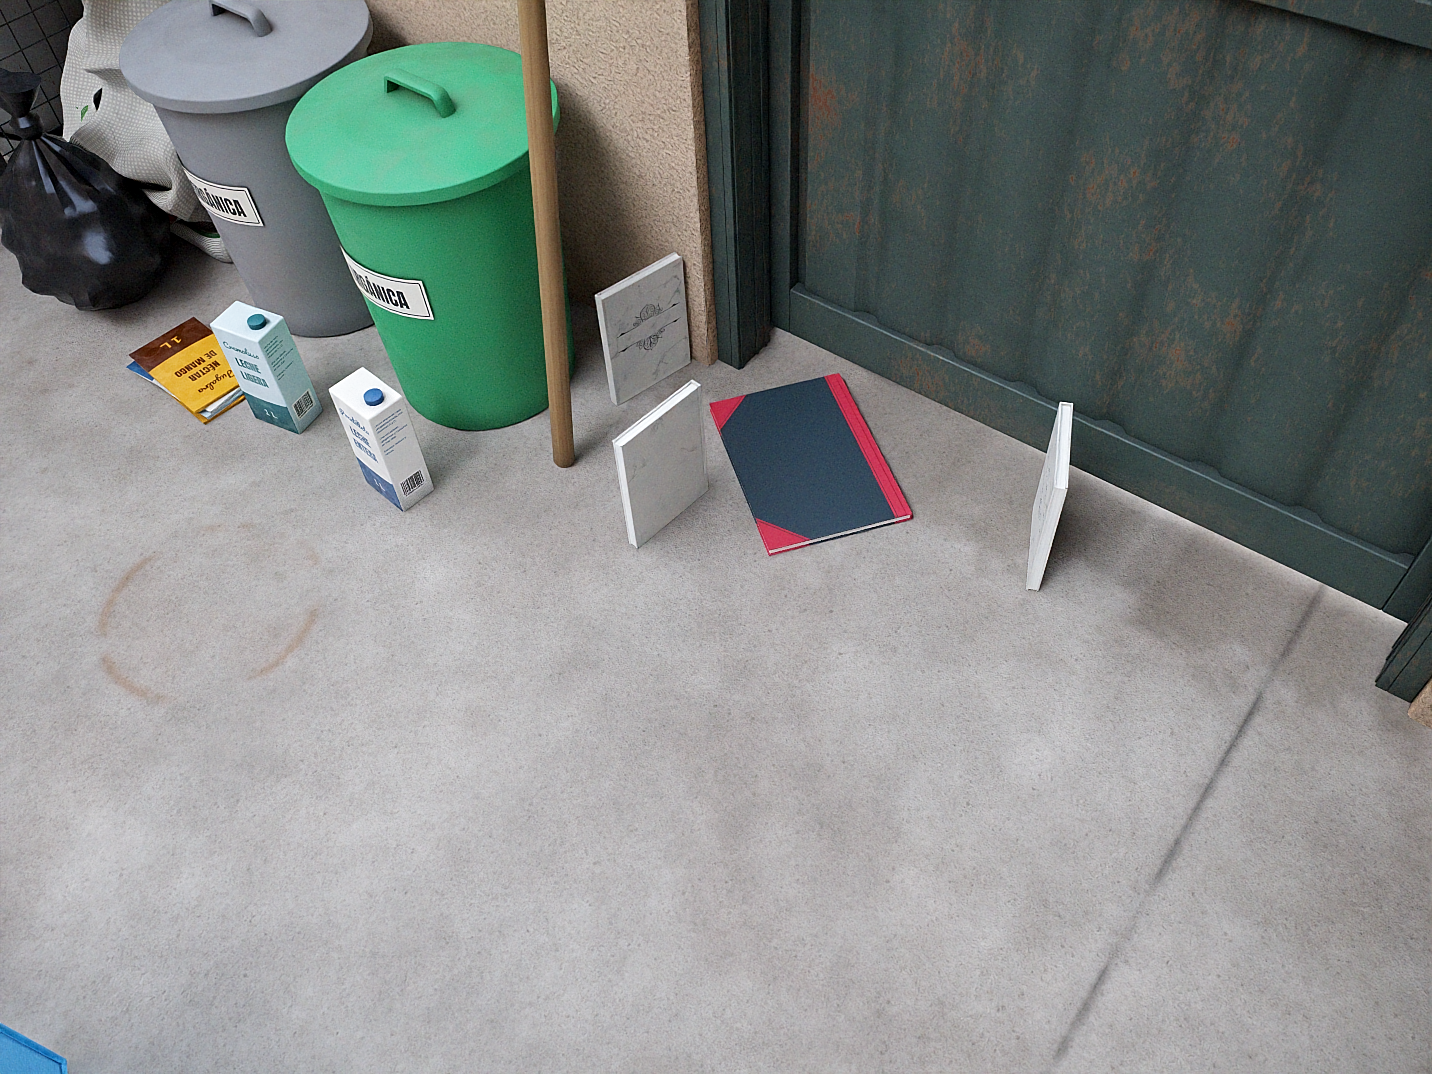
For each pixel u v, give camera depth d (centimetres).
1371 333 128.5
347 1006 128.8
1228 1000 124.6
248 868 139.5
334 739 149.9
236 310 174.0
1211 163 127.9
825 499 169.0
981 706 148.3
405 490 171.1
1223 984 125.7
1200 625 154.2
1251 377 142.9
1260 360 140.6
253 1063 125.5
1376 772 140.0
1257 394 142.7
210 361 193.0
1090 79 131.1
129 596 166.1
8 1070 115.0
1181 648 152.2
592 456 178.6
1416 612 144.9
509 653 156.8
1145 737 144.4
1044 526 148.5
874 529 167.0
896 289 169.6
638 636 157.5
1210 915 130.3
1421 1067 119.6
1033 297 155.5
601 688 152.7
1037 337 160.1
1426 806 137.1
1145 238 138.6
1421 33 105.9
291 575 167.0
